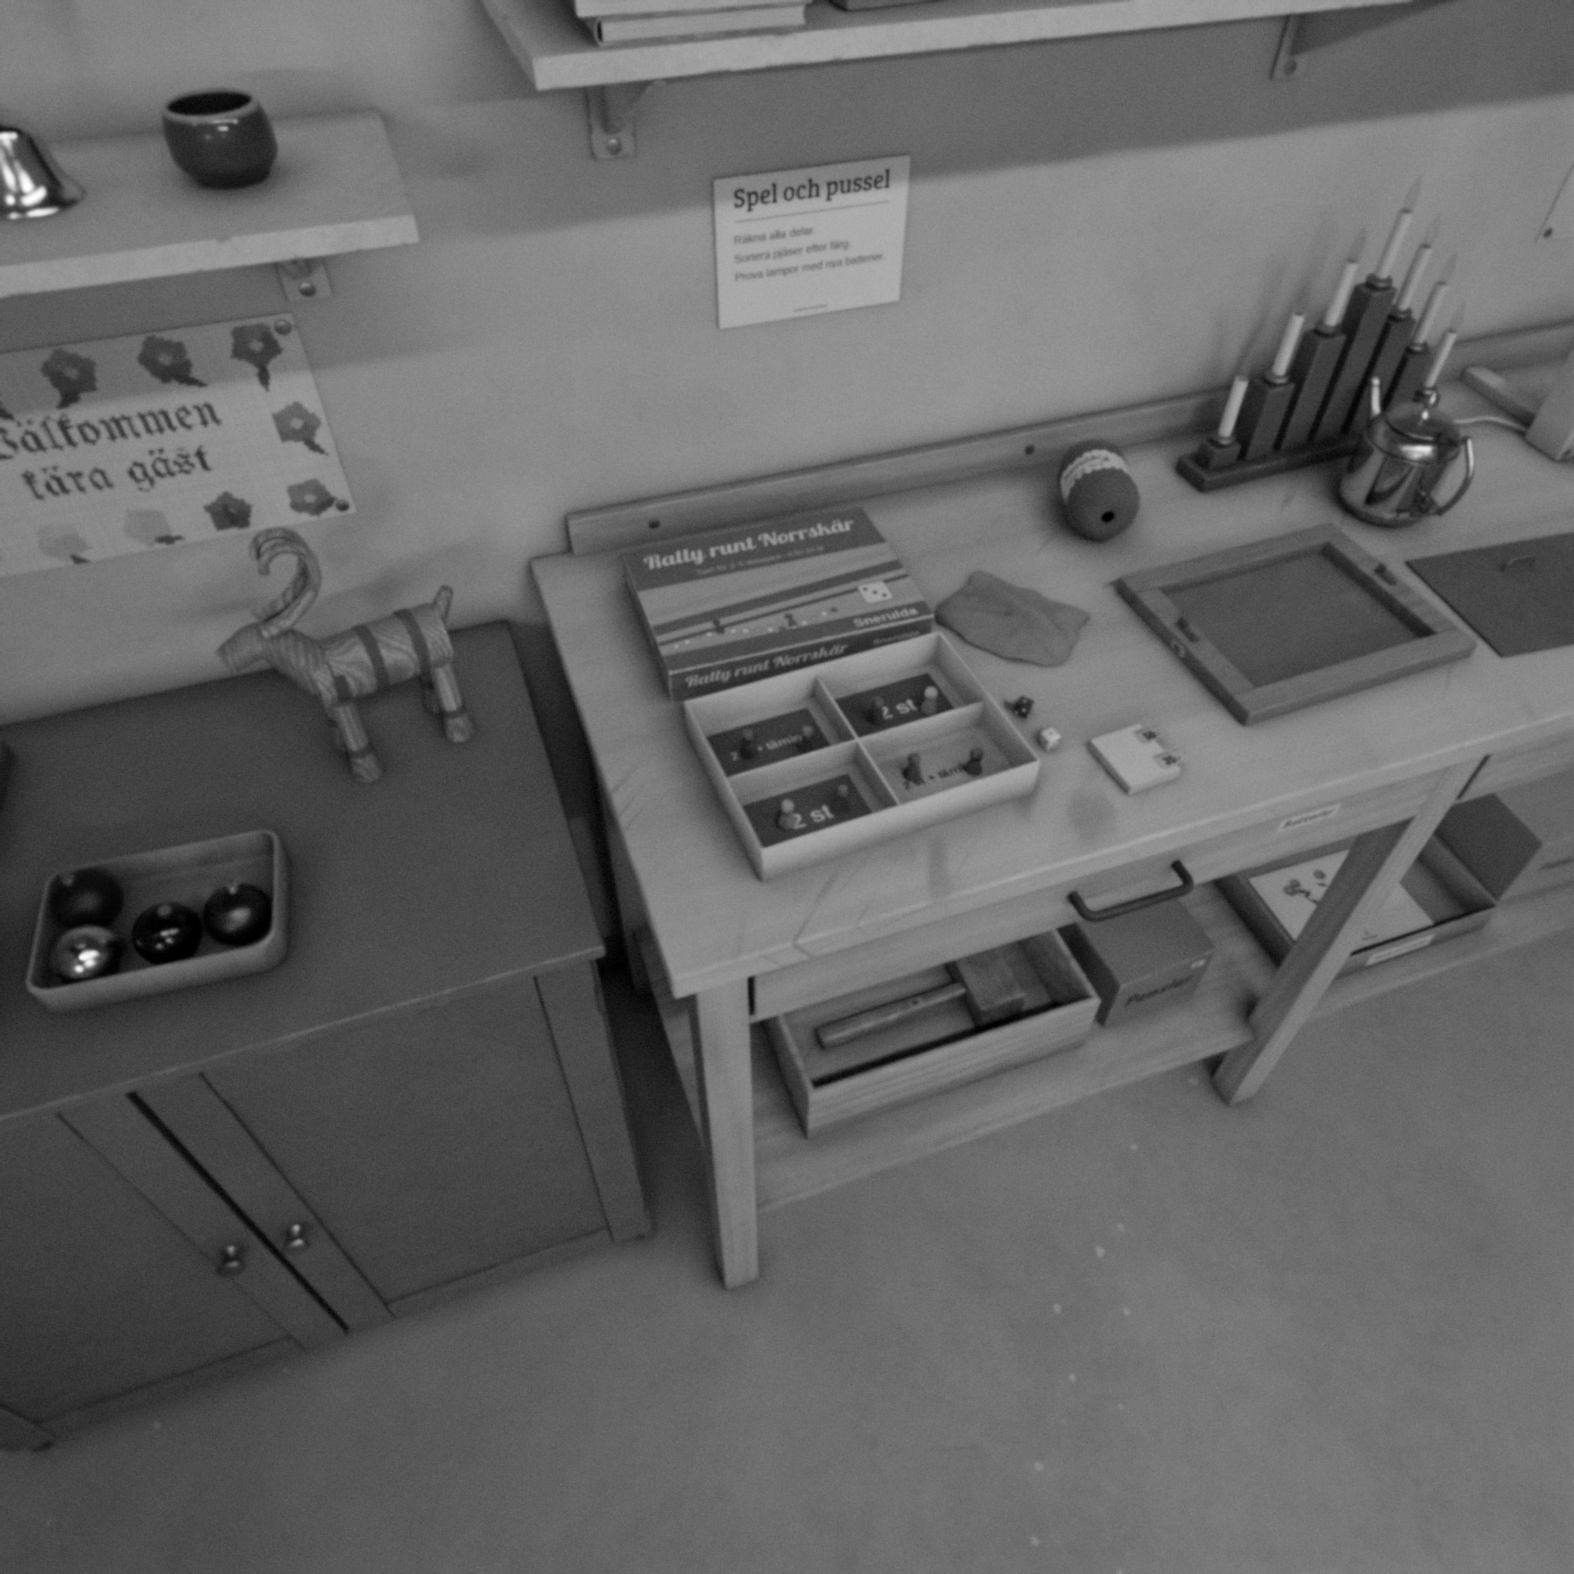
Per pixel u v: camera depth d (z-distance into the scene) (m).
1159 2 0.889
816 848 1.011
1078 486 1.323
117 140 0.906
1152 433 1.508
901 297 1.261
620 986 1.962
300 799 1.182
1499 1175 1.751
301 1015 1.011
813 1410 1.522
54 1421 1.393
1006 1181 1.737
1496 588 1.306
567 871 1.122
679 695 1.164
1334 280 1.455
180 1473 1.465
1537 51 1.317
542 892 1.105
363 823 1.161
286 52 0.916
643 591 1.222
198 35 0.889
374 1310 1.480
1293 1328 1.598
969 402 1.394
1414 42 1.255
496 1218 1.425
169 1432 1.497
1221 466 1.433
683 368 1.231
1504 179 1.434
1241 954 1.793
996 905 1.091
